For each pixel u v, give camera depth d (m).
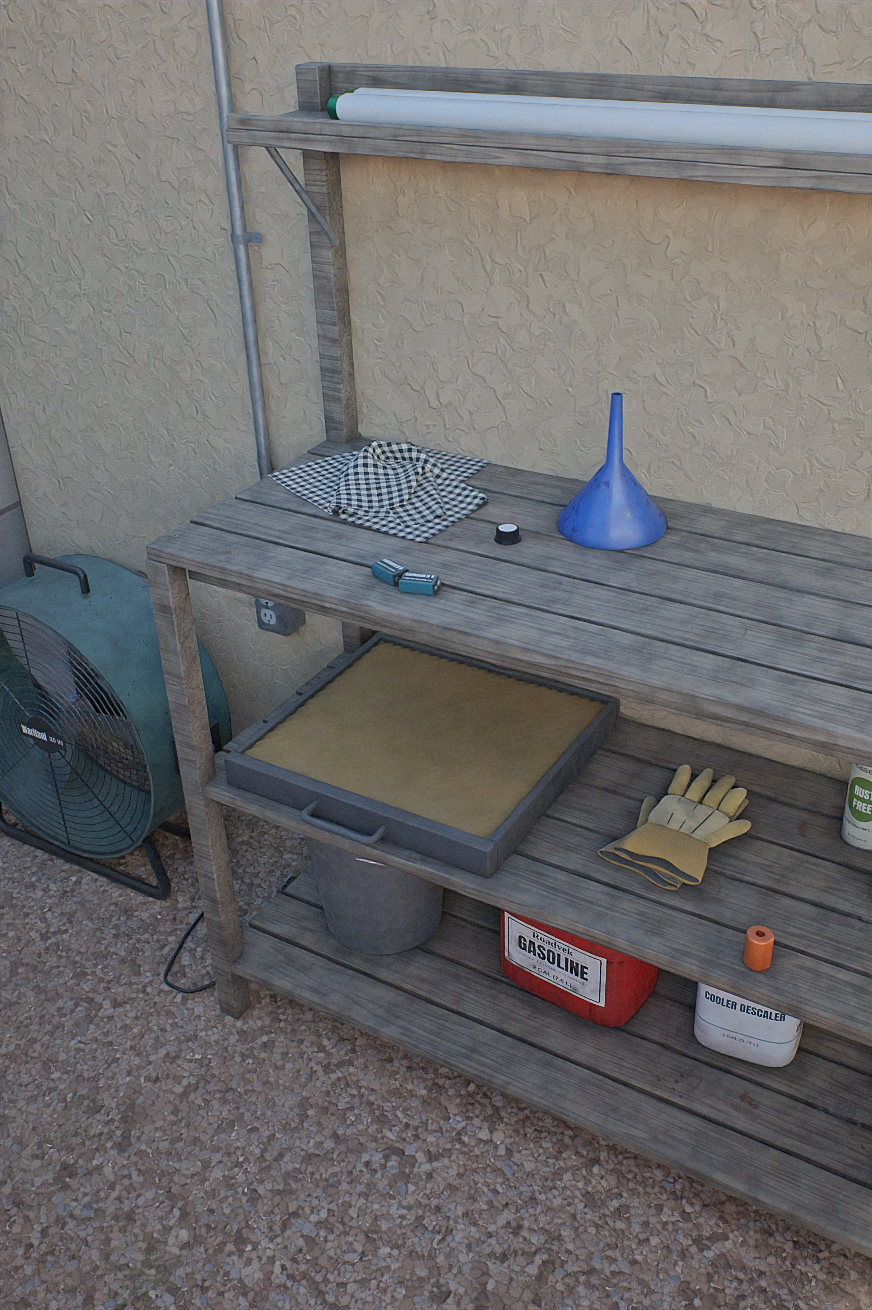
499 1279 1.822
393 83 1.800
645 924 1.701
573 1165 1.979
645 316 1.799
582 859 1.817
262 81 1.943
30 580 2.409
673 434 1.860
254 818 2.736
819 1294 1.788
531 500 1.904
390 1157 2.003
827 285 1.652
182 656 1.875
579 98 1.675
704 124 1.500
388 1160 1.998
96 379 2.422
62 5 2.068
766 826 1.866
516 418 1.985
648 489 1.923
